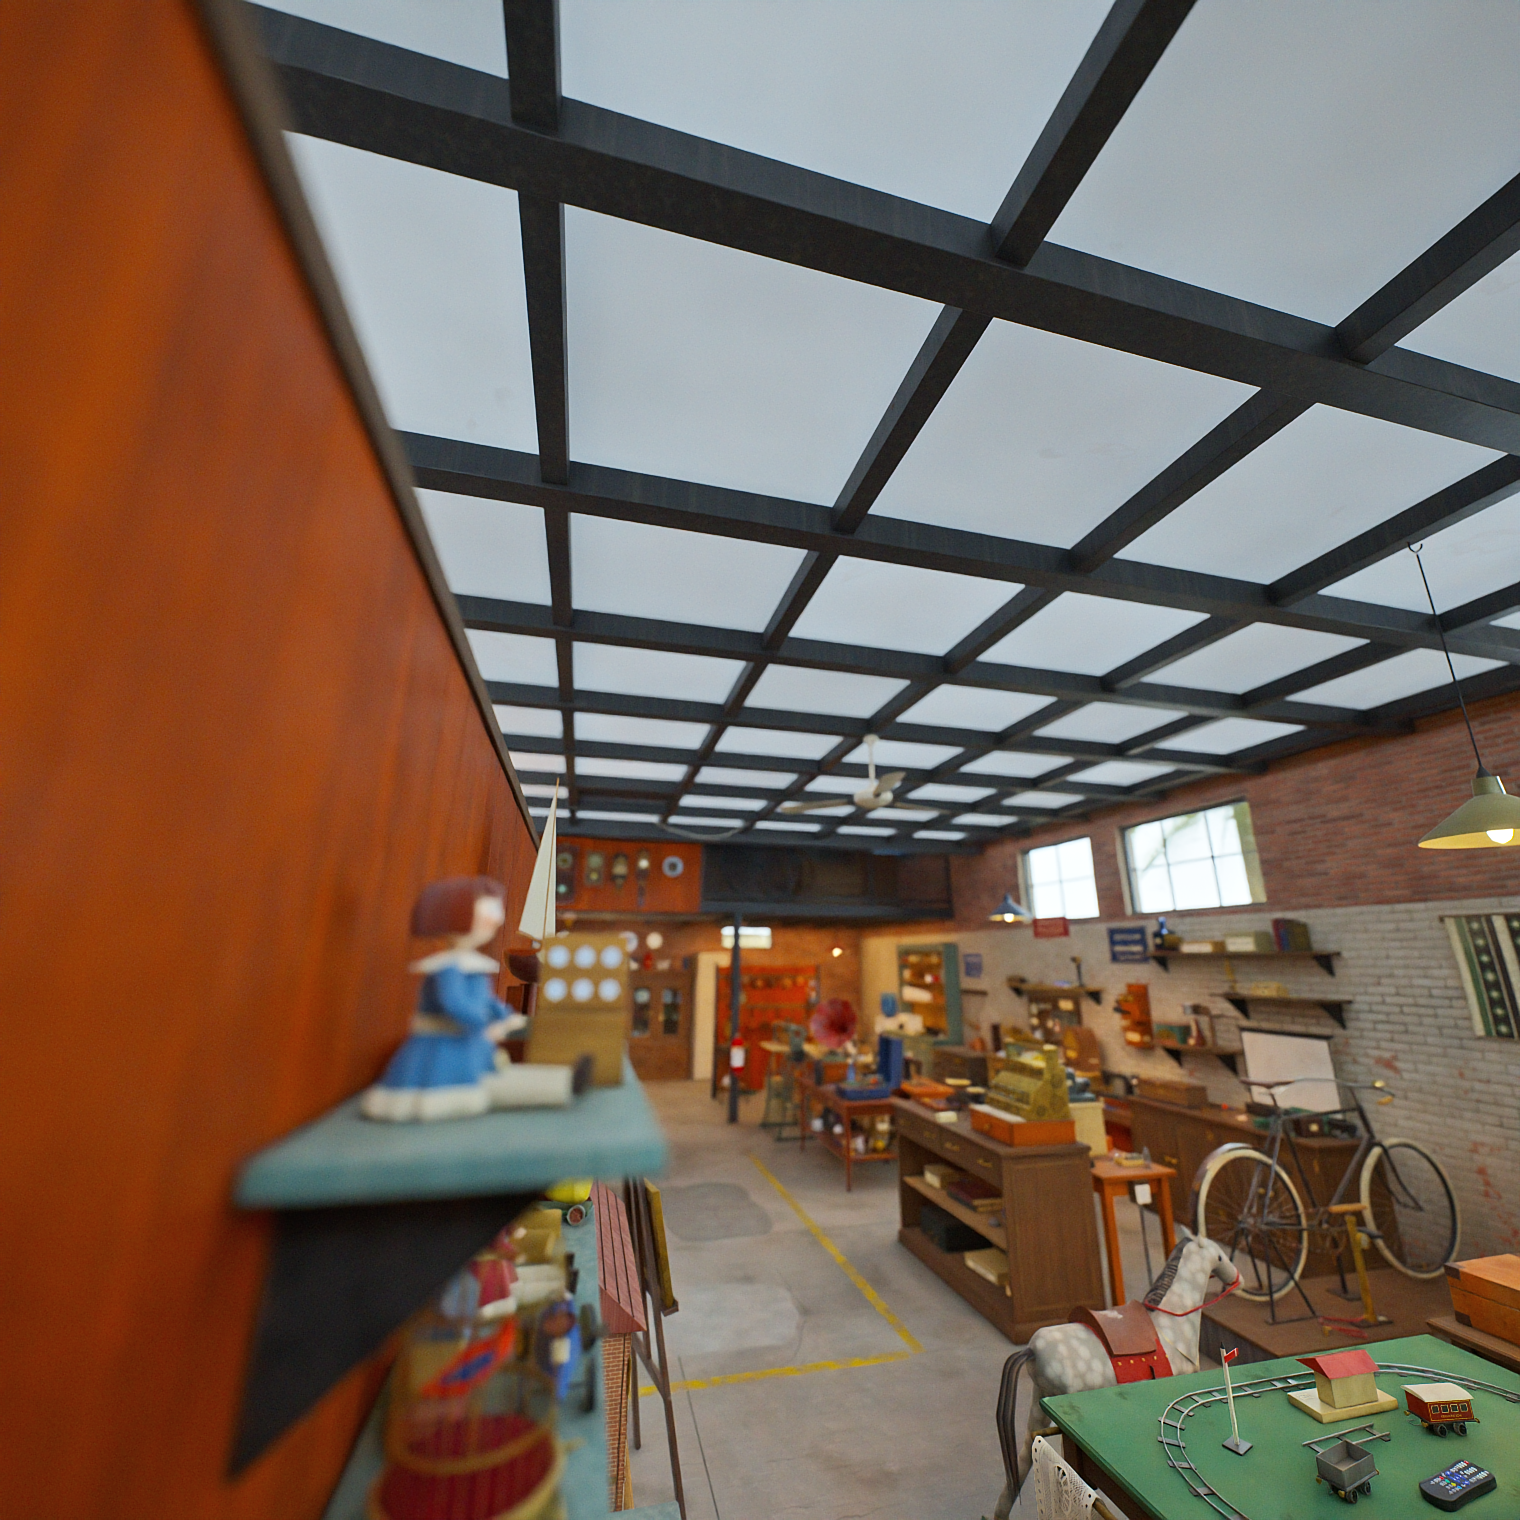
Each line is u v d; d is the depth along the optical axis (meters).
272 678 0.414
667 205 1.316
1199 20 1.140
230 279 0.337
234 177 0.334
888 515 2.417
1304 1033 4.667
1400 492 2.279
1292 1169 4.267
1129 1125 5.636
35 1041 0.253
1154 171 1.359
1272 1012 5.008
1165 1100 5.332
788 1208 5.251
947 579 2.818
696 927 11.860
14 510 0.226
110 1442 0.316
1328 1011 4.516
